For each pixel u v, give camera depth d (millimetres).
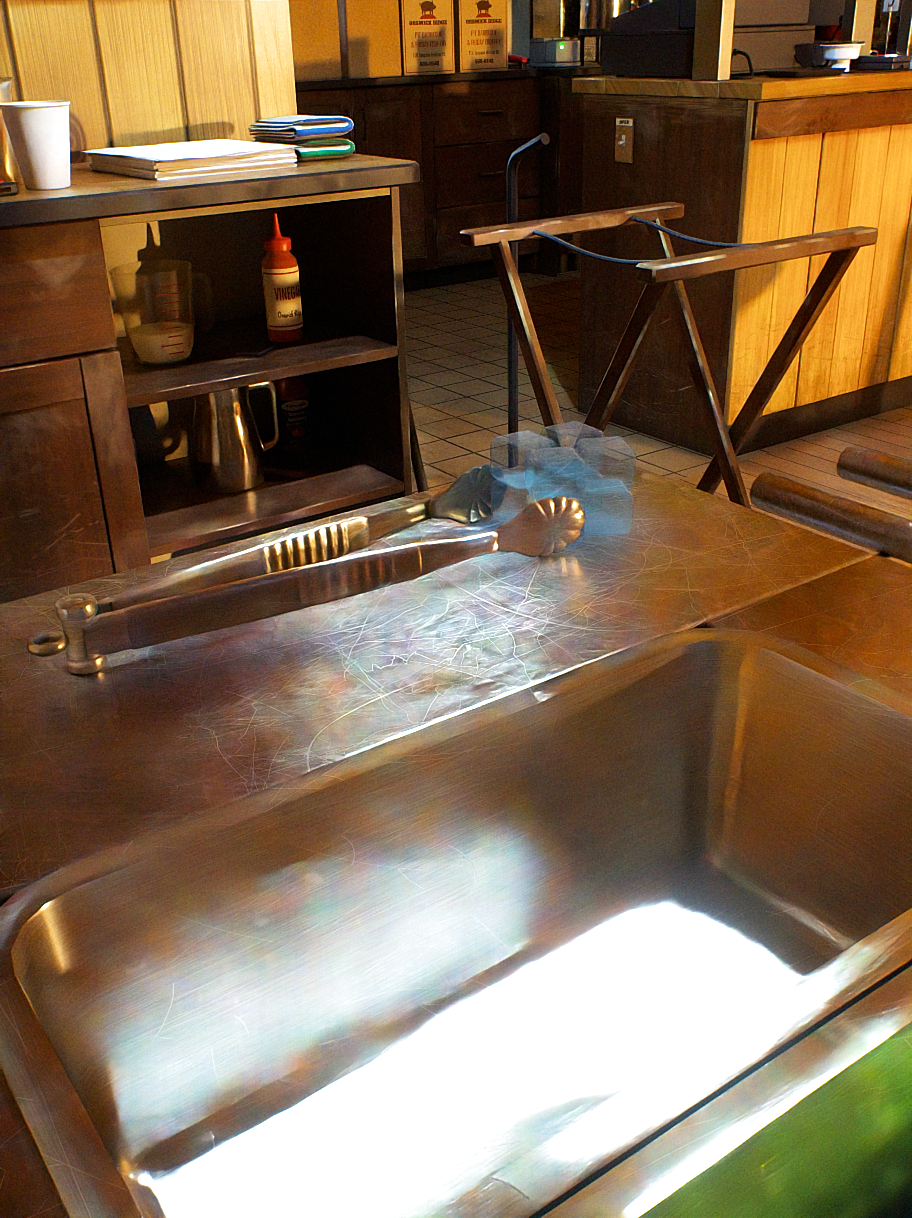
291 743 427
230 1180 378
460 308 5139
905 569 547
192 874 374
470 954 451
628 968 458
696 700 489
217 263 2193
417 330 4786
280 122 1958
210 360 1966
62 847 375
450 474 3232
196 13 2035
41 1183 266
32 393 1672
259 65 2127
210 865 377
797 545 575
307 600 512
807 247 1777
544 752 449
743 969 456
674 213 2162
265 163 1824
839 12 6468
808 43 3236
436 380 4099
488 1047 424
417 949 436
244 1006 397
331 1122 397
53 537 1768
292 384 2236
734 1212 271
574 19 5553
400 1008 434
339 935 413
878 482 828
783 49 3191
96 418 1738
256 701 454
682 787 499
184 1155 386
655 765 486
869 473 832
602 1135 269
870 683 448
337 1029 421
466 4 5089
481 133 5334
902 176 3286
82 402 1723
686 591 532
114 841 377
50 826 386
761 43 3139
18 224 1557
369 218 1985
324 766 407
